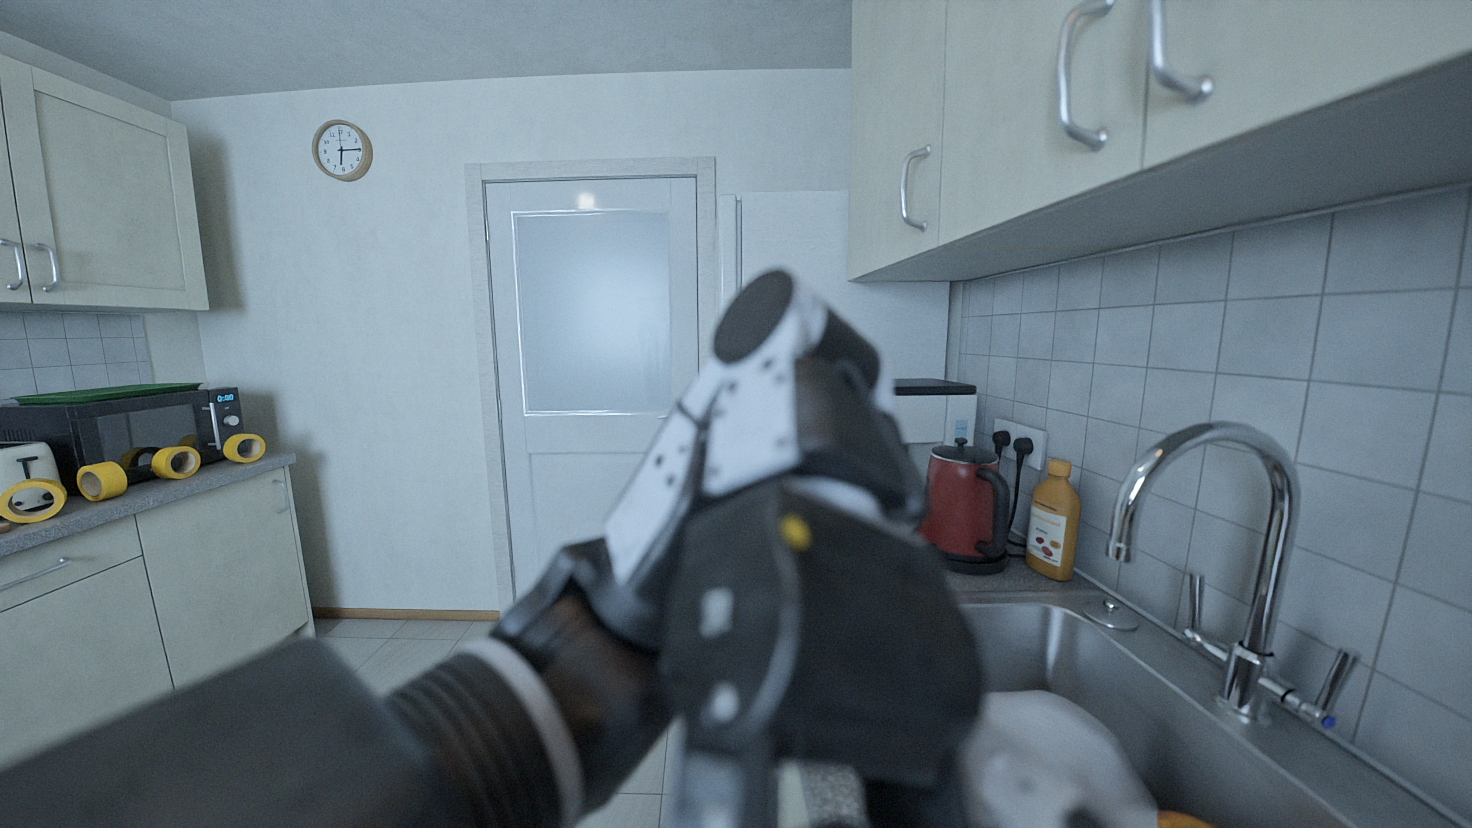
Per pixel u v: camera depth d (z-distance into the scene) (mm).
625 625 213
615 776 195
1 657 980
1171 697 530
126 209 1421
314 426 1980
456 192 1819
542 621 224
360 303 1895
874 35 947
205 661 1444
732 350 208
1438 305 373
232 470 1533
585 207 1820
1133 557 453
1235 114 295
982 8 574
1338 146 302
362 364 1933
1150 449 451
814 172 1778
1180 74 311
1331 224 449
